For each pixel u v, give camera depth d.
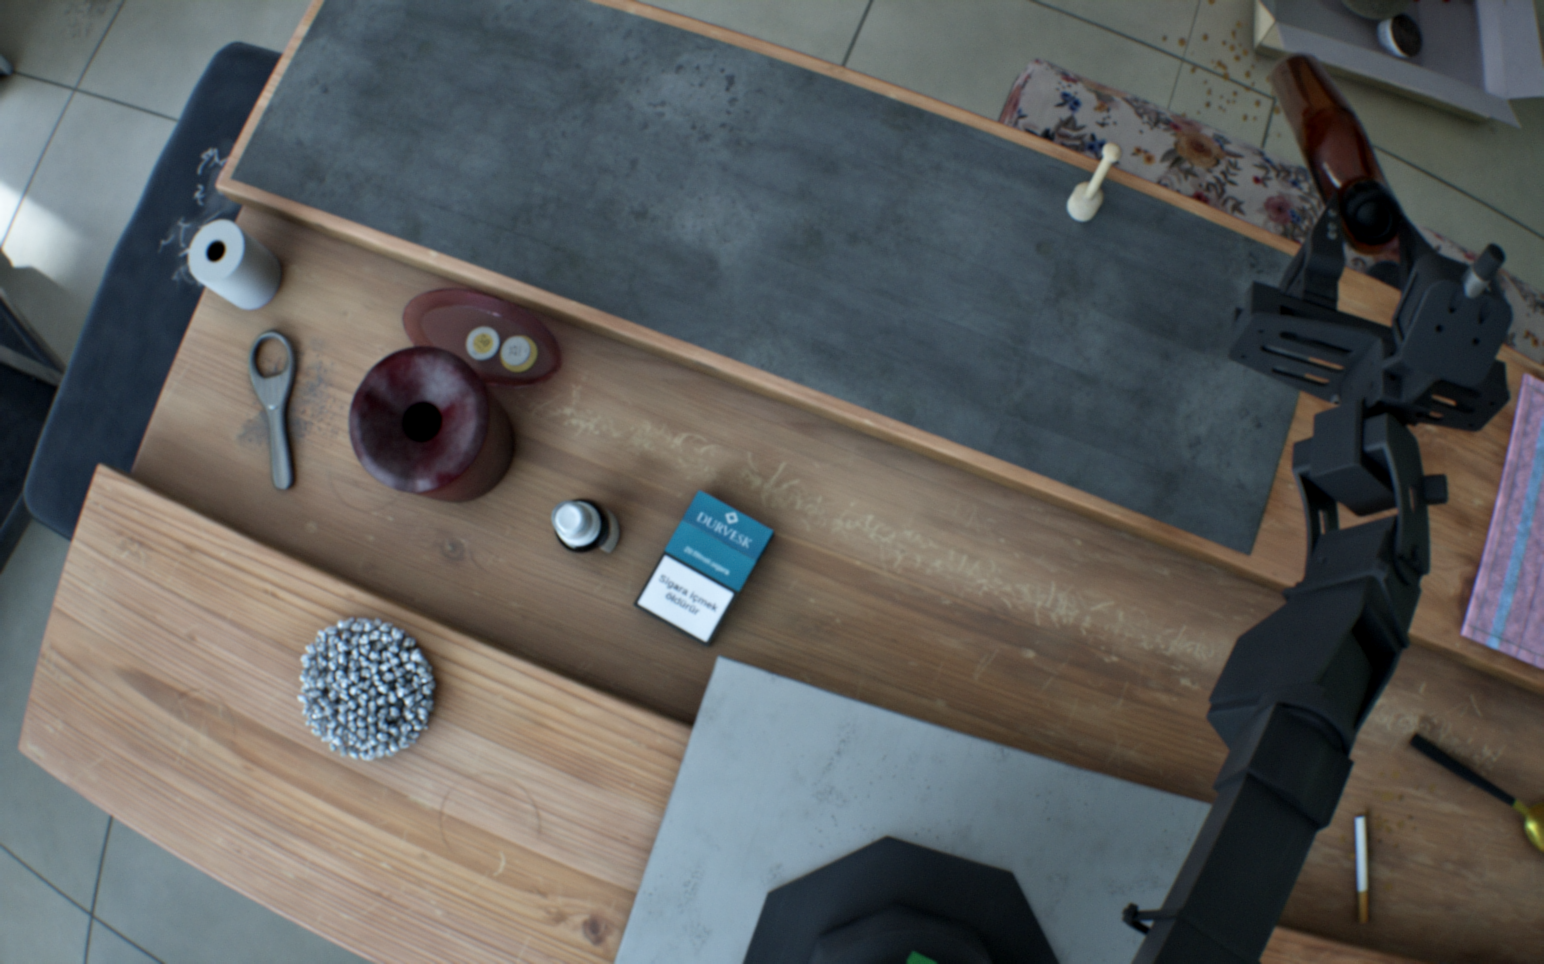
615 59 0.906
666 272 0.882
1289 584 0.851
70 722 0.837
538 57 0.907
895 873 0.804
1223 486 0.860
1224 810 0.466
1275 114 1.785
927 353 0.873
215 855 0.824
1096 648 0.879
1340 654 0.504
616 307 0.879
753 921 0.808
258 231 0.926
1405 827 0.857
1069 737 0.871
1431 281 0.496
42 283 1.758
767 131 0.897
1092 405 0.868
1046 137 1.309
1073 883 0.811
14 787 1.642
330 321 0.915
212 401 0.907
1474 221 1.763
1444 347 0.510
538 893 0.822
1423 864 0.852
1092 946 0.804
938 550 0.890
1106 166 0.802
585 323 0.887
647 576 0.888
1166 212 0.888
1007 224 0.886
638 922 0.808
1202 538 0.855
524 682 0.843
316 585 0.852
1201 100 1.787
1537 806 0.849
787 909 0.801
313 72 0.908
